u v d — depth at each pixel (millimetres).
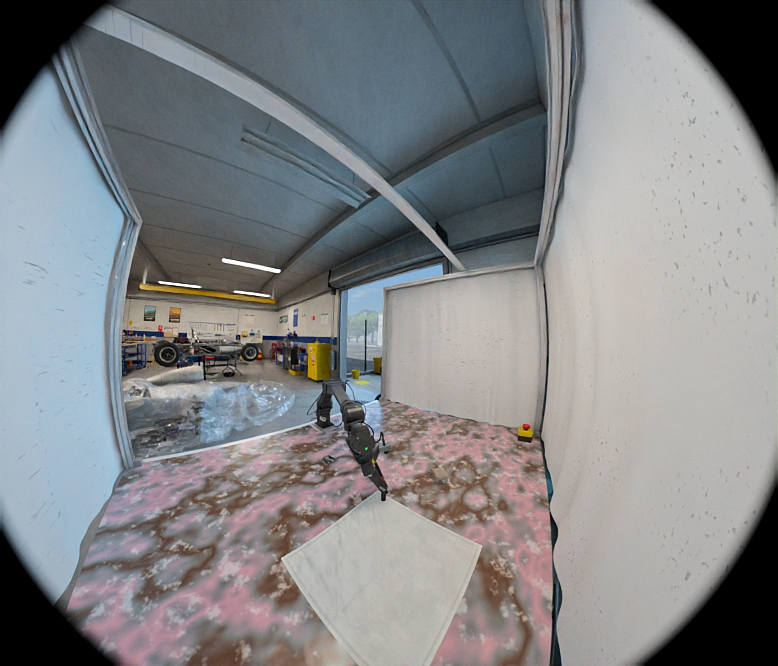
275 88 855
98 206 192
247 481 456
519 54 511
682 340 72
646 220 97
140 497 241
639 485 86
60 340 145
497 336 952
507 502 384
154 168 1179
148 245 2700
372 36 561
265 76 740
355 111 1171
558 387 539
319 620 134
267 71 706
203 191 1827
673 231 68
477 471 553
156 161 1110
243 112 990
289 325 7995
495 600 147
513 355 889
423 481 534
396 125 1319
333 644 100
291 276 6066
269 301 5692
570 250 355
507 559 221
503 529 300
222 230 2890
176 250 3233
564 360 495
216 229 2815
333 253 4426
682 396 66
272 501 400
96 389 250
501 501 393
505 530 296
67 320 162
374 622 138
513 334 895
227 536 253
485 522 334
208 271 4878
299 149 1547
